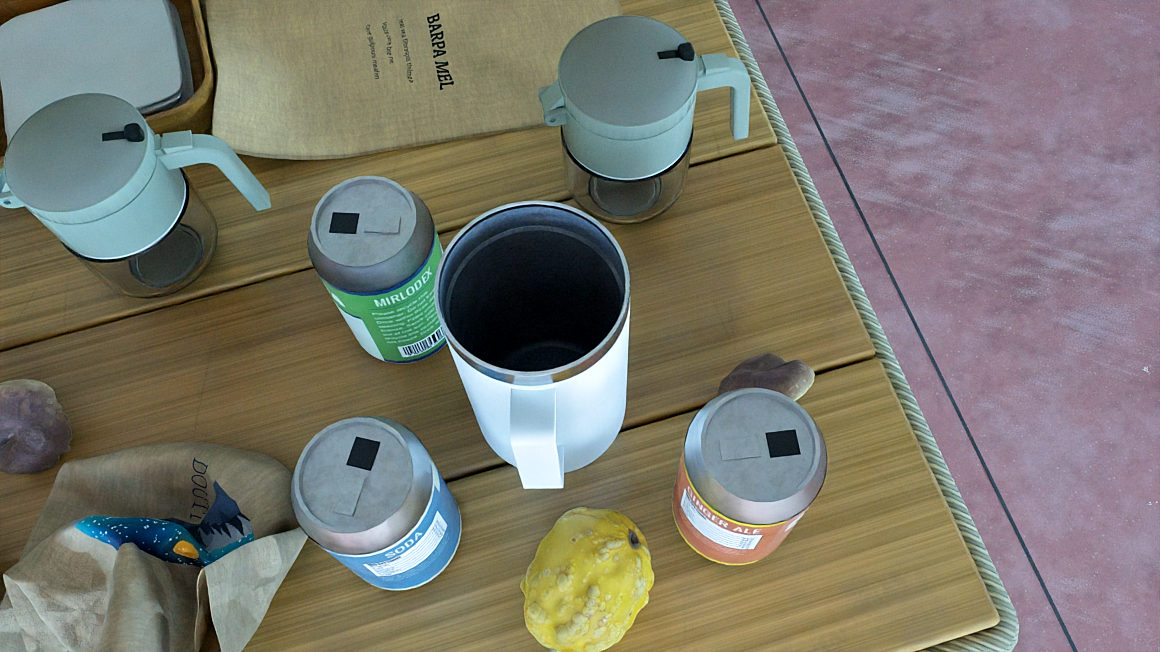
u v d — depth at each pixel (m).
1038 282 1.616
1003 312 1.595
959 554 0.531
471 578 0.534
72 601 0.490
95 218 0.512
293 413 0.578
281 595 0.533
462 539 0.543
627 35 0.533
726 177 0.638
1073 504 1.459
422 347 0.565
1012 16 1.855
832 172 1.719
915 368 1.558
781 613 0.521
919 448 0.557
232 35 0.685
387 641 0.521
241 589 0.495
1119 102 1.763
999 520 1.452
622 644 0.516
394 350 0.559
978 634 0.527
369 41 0.690
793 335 0.589
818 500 0.546
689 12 0.698
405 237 0.490
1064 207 1.675
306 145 0.649
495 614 0.525
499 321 0.537
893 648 0.511
